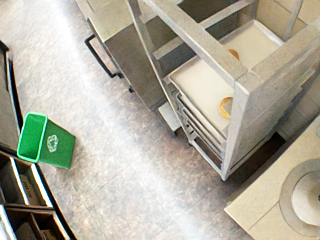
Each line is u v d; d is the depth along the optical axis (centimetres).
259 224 80.2
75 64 205.7
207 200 162.0
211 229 151.5
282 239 77.6
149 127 184.4
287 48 29.2
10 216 79.8
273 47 91.3
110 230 139.7
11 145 124.3
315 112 122.0
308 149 96.3
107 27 66.3
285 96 81.9
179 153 177.1
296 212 82.1
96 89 195.2
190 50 107.4
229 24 115.7
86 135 173.6
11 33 221.1
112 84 199.3
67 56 209.6
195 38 28.7
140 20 53.1
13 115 151.2
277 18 98.4
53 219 123.5
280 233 78.7
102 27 66.2
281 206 83.8
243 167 176.7
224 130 57.3
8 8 248.3
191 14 88.0
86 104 187.0
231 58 27.7
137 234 142.2
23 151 117.4
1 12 243.8
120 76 94.1
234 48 89.3
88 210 143.9
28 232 86.7
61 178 151.5
